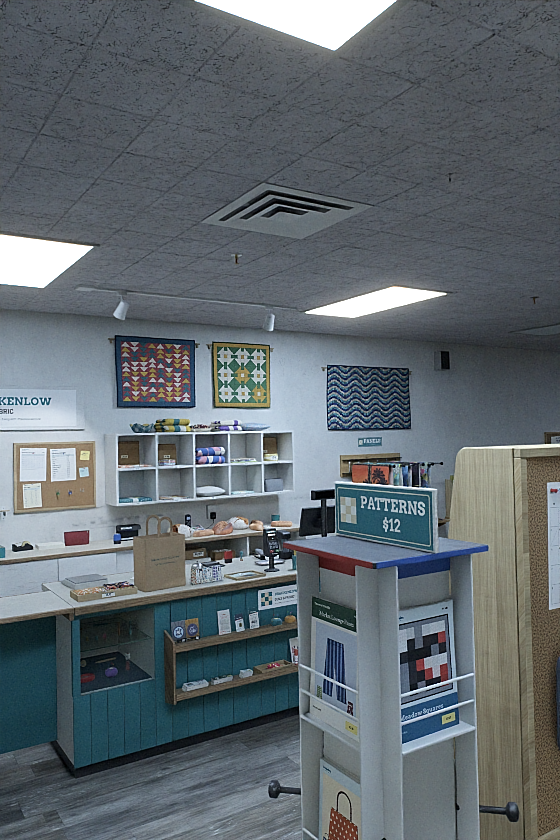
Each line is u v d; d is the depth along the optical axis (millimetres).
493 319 6412
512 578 1385
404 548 1193
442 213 3259
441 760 1203
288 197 2994
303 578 1262
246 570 4327
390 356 7578
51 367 5581
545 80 2037
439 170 2723
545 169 2736
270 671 3989
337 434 7144
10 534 5368
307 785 1252
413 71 1972
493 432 8455
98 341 5799
